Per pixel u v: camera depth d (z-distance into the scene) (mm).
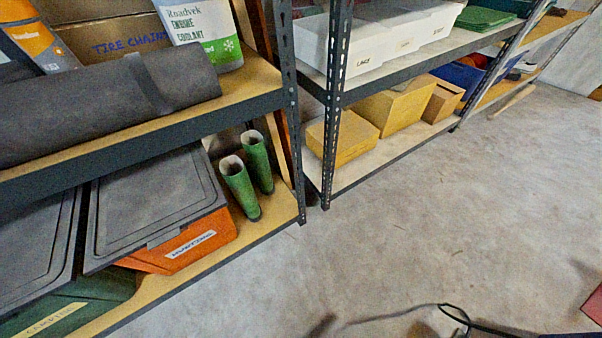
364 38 594
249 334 803
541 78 1960
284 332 804
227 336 802
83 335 716
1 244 595
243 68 563
